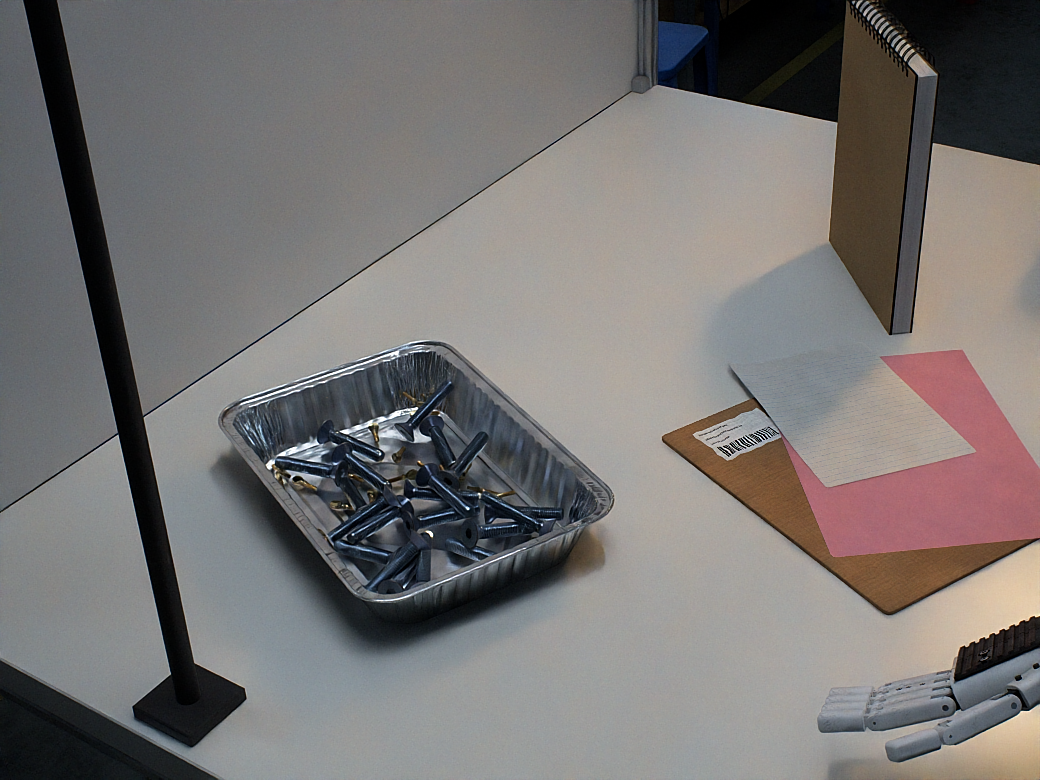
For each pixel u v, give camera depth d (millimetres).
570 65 1981
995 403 1468
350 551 1306
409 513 1323
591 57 2018
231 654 1225
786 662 1191
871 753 1111
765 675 1181
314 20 1557
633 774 1104
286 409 1443
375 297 1687
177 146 1449
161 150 1433
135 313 1464
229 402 1526
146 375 1500
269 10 1500
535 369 1553
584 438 1450
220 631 1248
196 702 1165
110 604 1282
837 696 1046
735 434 1438
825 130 1997
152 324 1487
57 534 1363
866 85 1566
